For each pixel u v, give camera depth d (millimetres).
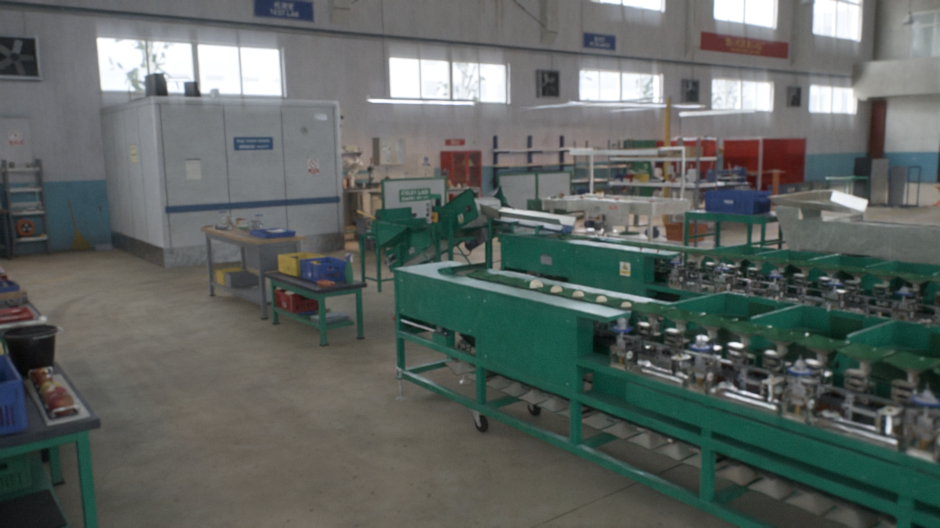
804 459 2714
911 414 2542
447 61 17639
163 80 12031
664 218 15546
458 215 7409
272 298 7130
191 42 14076
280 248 7459
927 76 26987
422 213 12079
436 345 4617
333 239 12343
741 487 3238
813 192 8450
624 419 3622
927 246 6673
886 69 28073
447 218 7448
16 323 3728
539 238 6410
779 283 4801
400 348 4989
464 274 4711
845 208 7249
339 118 12170
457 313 4406
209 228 8444
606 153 10230
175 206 10732
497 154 18588
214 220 11116
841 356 3002
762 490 3084
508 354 4060
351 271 6461
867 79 28658
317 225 12143
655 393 3241
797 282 4746
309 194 11998
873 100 29675
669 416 3195
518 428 4052
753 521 2938
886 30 29364
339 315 6703
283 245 7426
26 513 3088
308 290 6353
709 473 3075
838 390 2759
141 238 11711
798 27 25991
